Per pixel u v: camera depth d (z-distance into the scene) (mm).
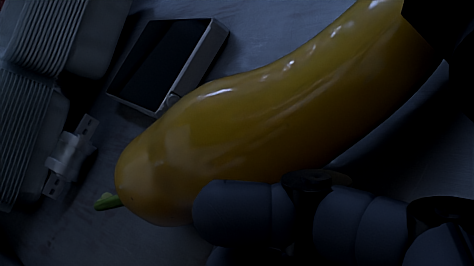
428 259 63
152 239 279
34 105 449
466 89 110
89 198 375
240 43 313
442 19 108
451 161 162
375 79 161
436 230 68
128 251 292
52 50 454
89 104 490
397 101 167
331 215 81
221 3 367
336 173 92
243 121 174
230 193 87
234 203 86
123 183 231
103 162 388
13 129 441
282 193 86
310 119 167
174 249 258
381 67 160
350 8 171
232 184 88
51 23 447
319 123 168
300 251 87
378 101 164
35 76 461
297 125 169
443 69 183
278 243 87
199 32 329
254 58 291
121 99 380
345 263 81
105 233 326
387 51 159
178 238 260
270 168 177
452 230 66
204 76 329
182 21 363
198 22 339
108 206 270
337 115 166
